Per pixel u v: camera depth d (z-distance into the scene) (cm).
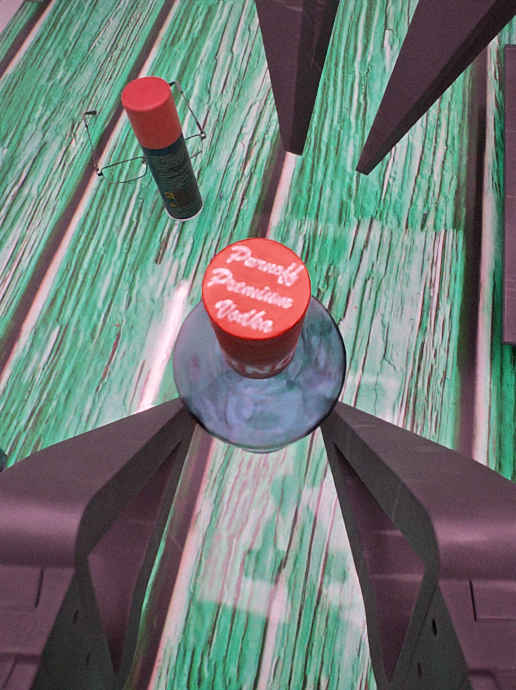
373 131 9.0
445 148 51.4
